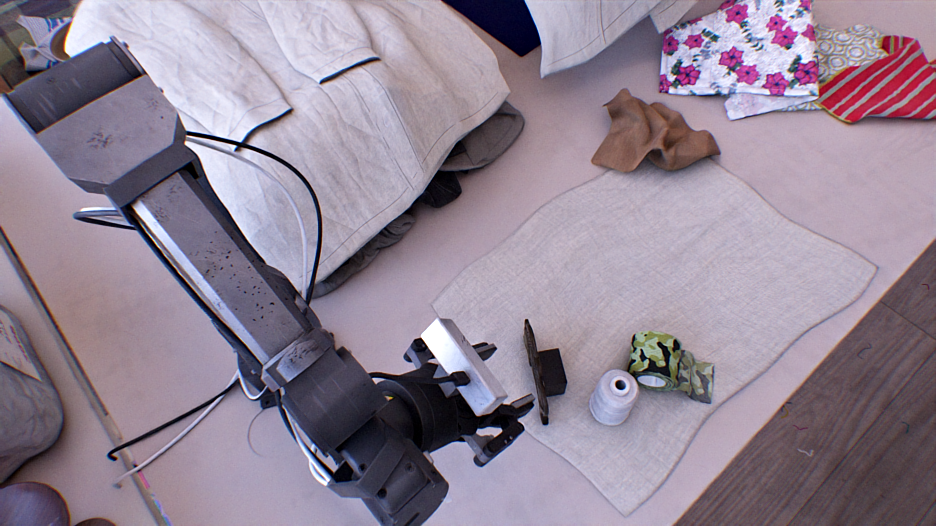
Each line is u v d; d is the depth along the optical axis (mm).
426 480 441
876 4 1016
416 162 768
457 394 545
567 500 653
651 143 877
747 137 889
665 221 823
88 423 755
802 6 902
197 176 447
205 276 407
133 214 436
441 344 527
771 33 918
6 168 934
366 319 774
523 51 1001
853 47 922
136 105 405
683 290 770
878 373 1543
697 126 905
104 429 751
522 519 646
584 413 698
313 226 738
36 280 829
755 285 768
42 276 832
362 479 421
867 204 821
